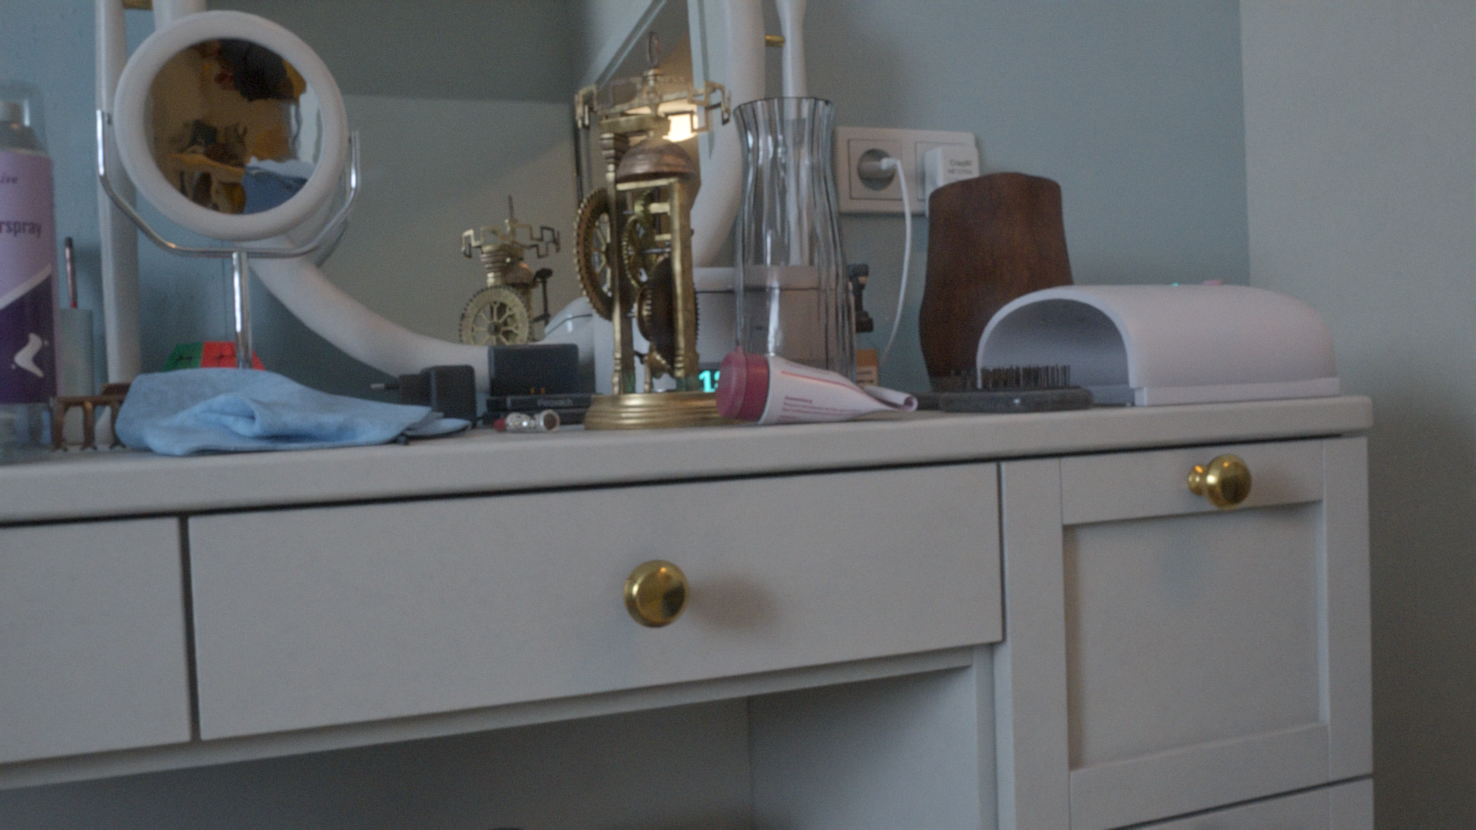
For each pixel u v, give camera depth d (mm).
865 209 1157
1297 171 1263
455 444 605
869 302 1169
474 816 1008
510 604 616
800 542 671
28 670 539
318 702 583
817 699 949
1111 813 747
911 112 1183
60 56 924
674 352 754
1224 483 735
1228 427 769
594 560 631
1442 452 1119
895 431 685
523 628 618
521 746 1022
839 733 915
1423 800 1152
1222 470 735
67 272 878
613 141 755
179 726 562
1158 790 759
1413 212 1136
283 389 692
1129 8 1273
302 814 961
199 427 629
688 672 649
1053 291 835
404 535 597
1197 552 777
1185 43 1299
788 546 669
